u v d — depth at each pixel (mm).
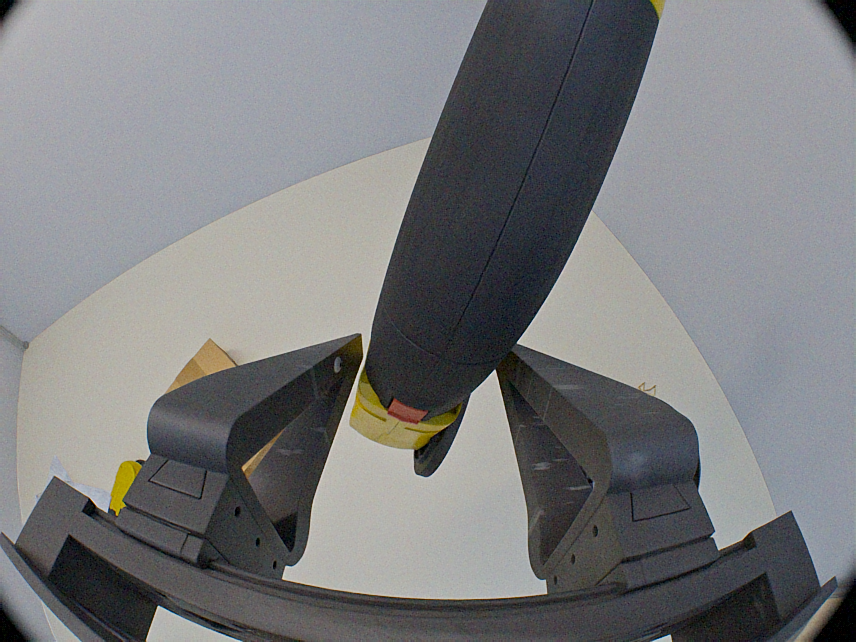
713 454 418
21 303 571
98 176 514
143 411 542
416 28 580
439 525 432
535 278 70
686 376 488
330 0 473
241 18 433
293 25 489
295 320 607
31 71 239
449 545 417
